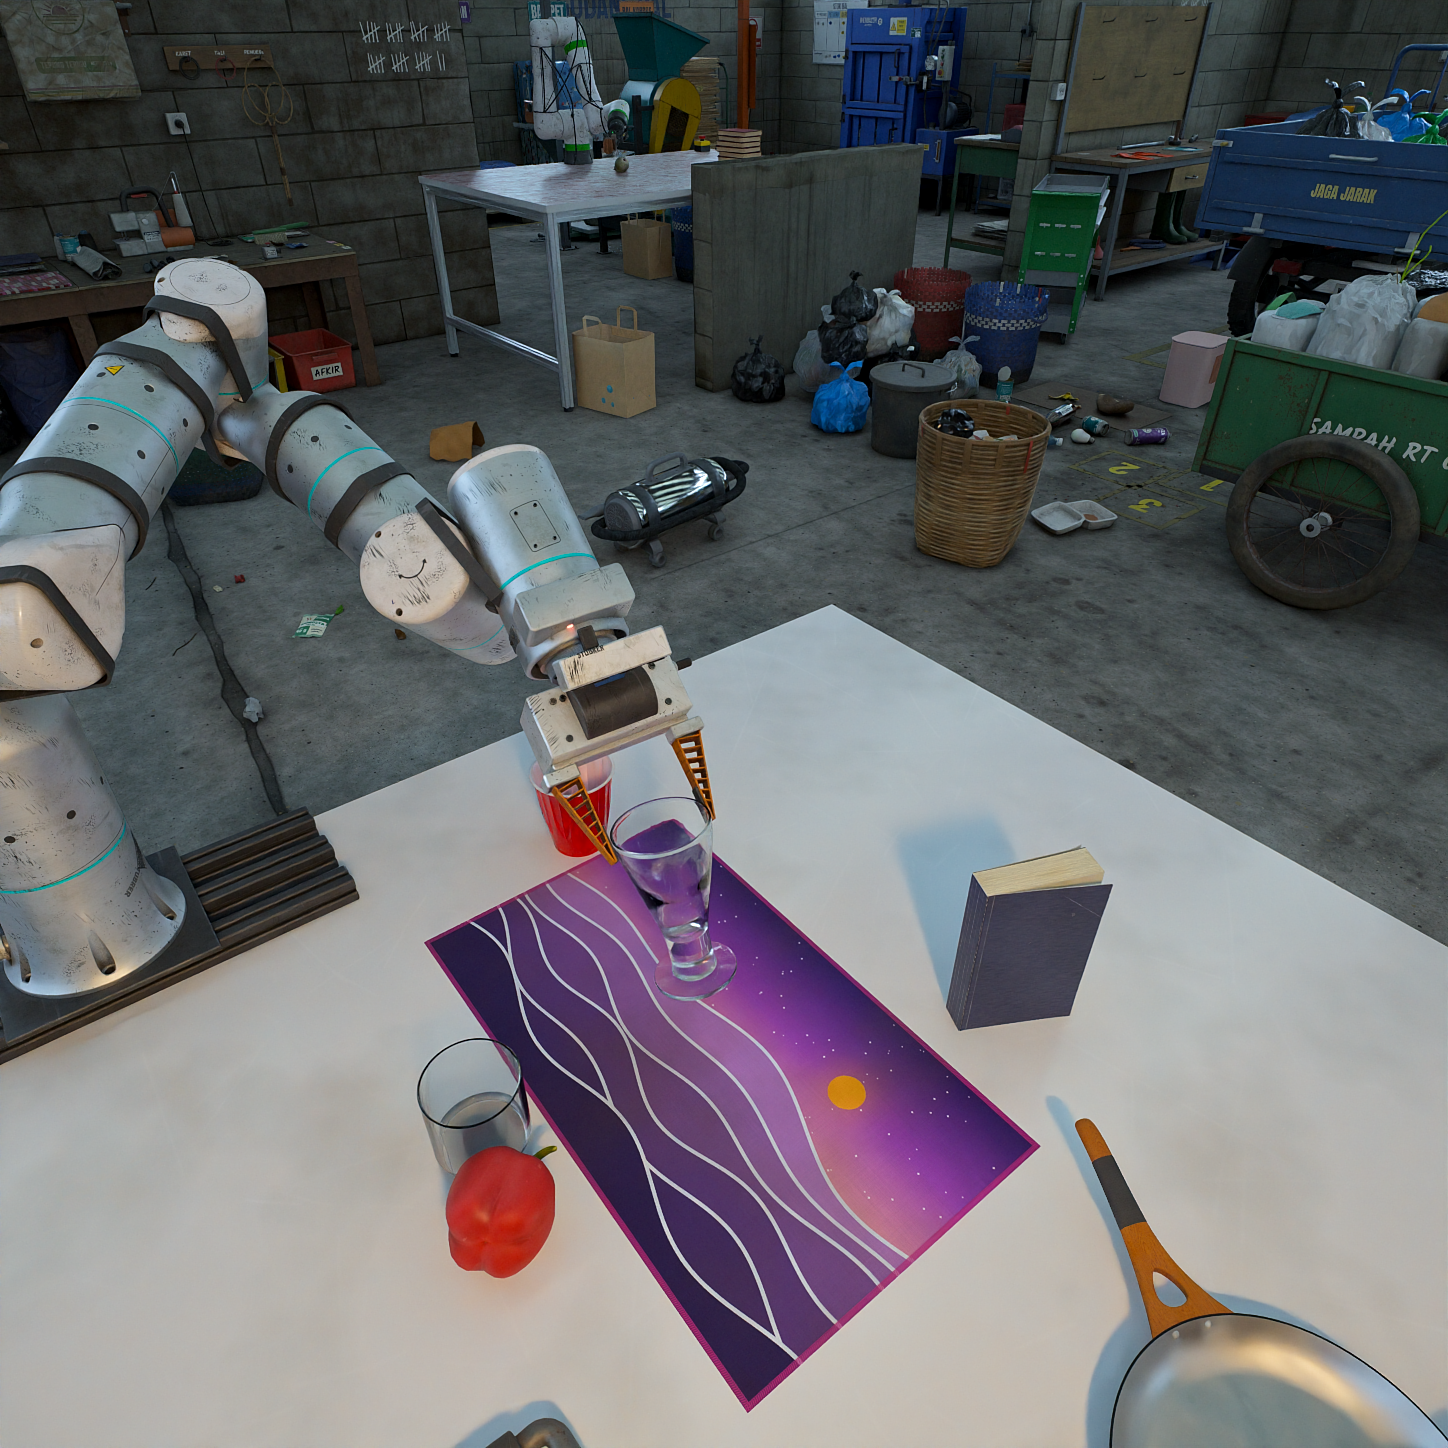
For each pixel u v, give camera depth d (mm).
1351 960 984
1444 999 945
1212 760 2484
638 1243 761
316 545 3541
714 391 4946
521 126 7746
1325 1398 669
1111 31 6166
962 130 8980
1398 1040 907
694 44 7003
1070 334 5802
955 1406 671
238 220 5002
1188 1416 662
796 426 4533
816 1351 700
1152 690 2743
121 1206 789
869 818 1164
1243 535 3155
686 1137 833
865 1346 702
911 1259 750
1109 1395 676
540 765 844
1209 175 4872
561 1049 905
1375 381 2777
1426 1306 721
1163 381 4760
